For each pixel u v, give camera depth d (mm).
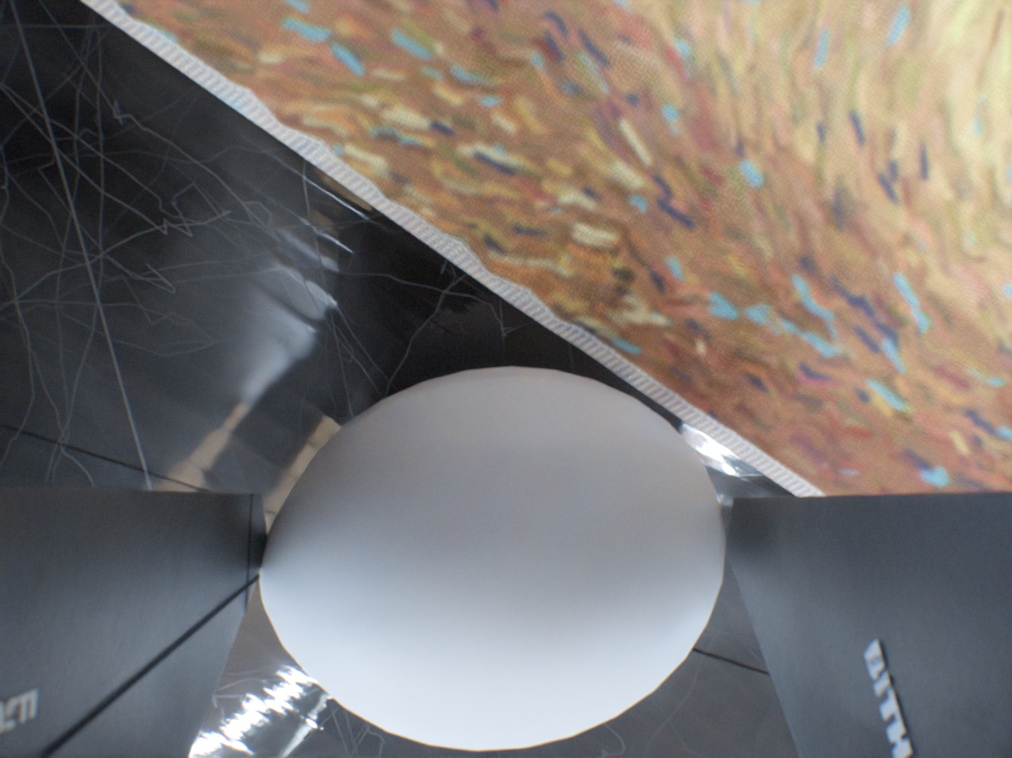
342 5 147
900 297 158
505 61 148
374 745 194
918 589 78
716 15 145
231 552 123
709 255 157
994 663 66
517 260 158
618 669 118
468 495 115
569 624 113
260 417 172
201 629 111
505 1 146
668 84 148
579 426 122
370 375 168
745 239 156
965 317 159
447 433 121
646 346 163
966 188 152
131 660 90
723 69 148
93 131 156
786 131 151
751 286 158
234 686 191
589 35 146
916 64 146
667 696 187
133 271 164
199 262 163
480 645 112
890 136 150
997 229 154
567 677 115
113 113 155
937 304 159
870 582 87
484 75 149
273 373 169
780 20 145
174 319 166
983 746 67
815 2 144
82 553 79
